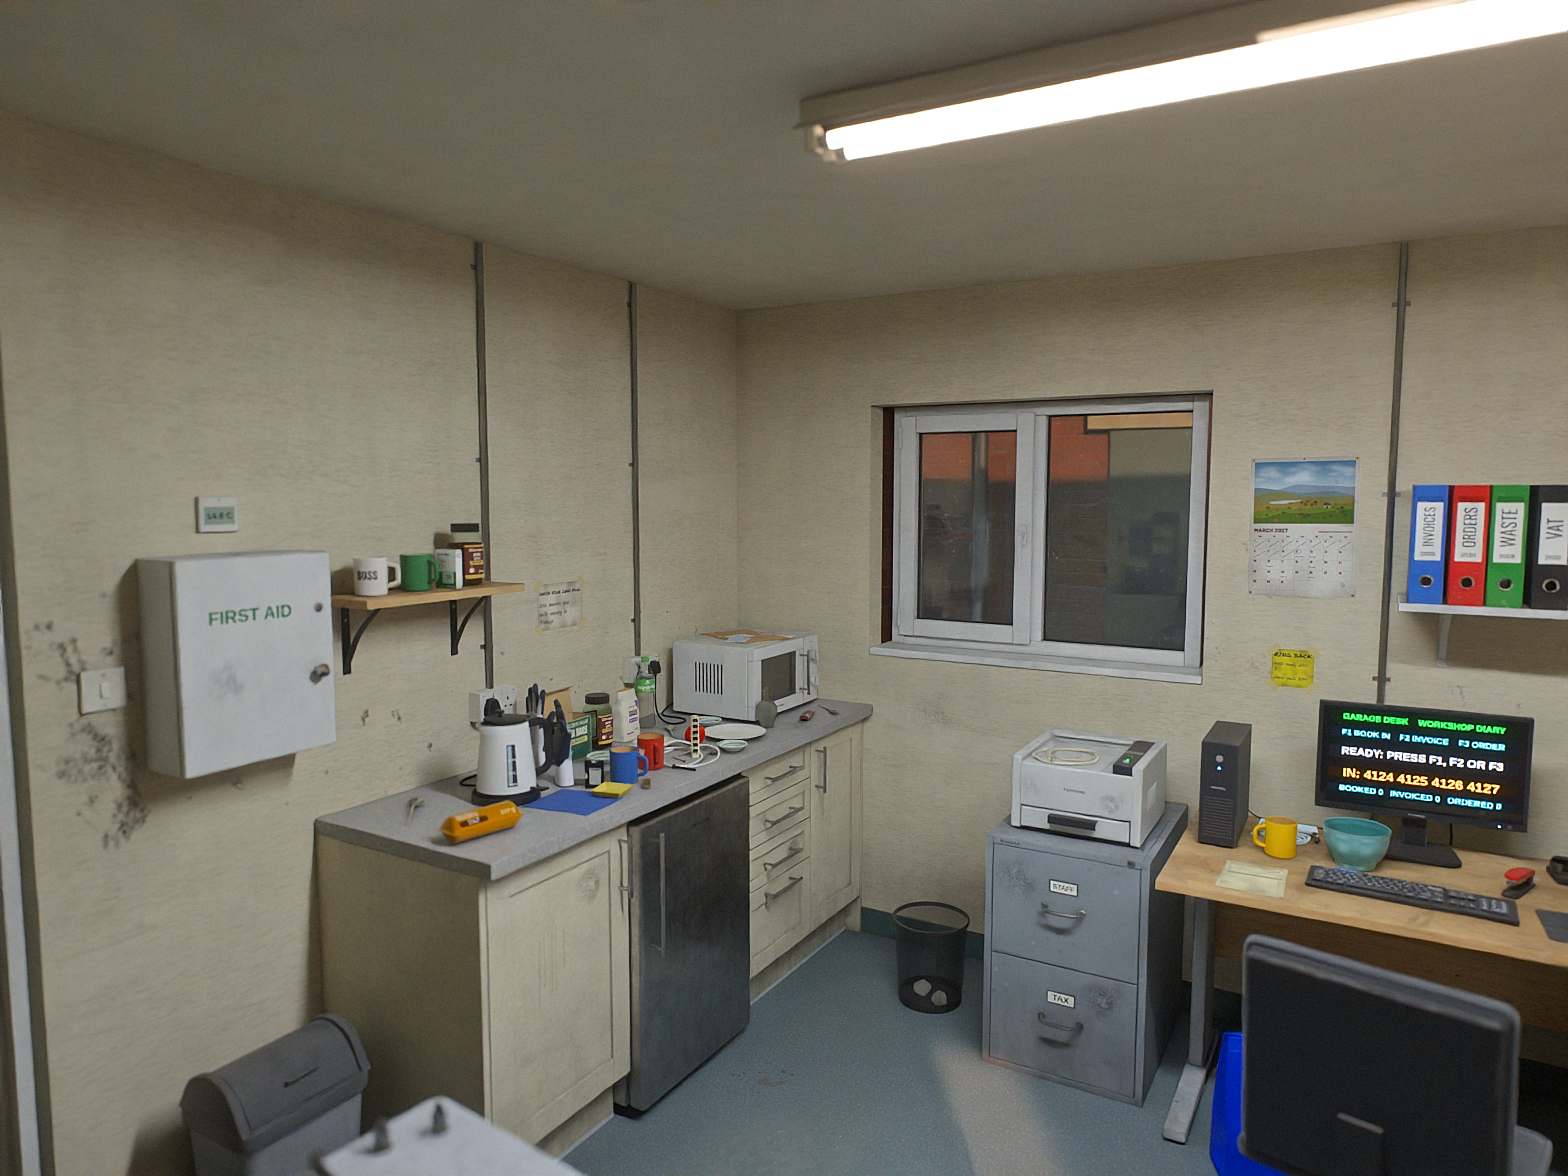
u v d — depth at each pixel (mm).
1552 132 2055
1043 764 3050
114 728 2164
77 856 2114
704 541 4002
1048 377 3506
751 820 3301
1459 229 2827
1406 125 2016
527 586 3187
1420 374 2961
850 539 3939
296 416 2490
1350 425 3060
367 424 2664
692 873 2943
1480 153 2185
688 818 2913
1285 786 3226
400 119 1985
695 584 3963
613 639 3555
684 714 3764
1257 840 2841
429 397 2831
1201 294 3241
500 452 3065
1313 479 3119
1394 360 2980
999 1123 2816
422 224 2777
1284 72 1553
